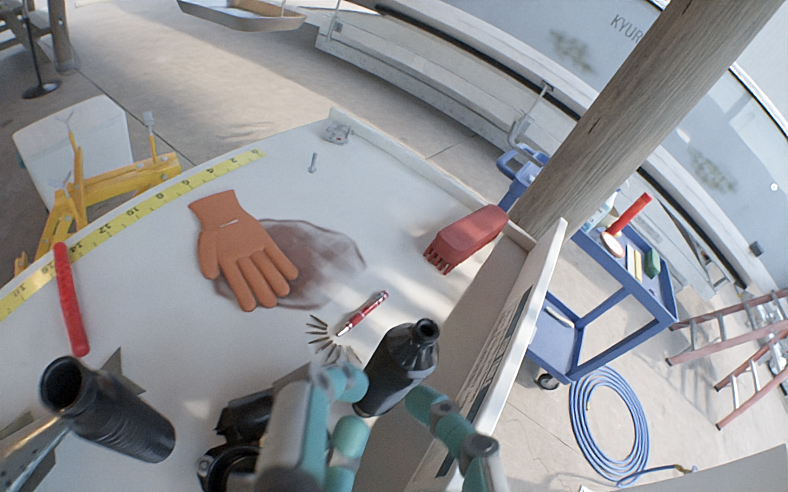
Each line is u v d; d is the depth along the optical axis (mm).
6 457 132
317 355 371
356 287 445
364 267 469
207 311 338
